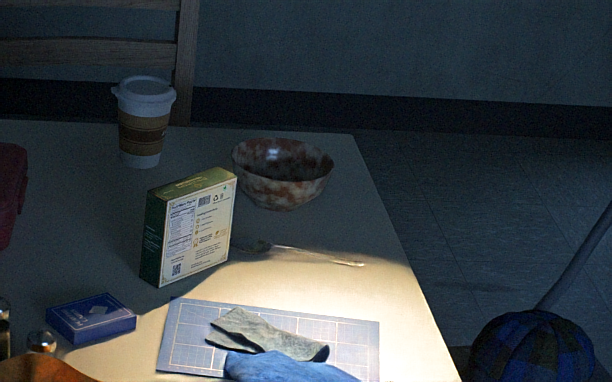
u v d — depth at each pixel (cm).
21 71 443.1
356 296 233.2
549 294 283.1
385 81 461.3
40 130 267.4
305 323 224.8
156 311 223.3
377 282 237.4
